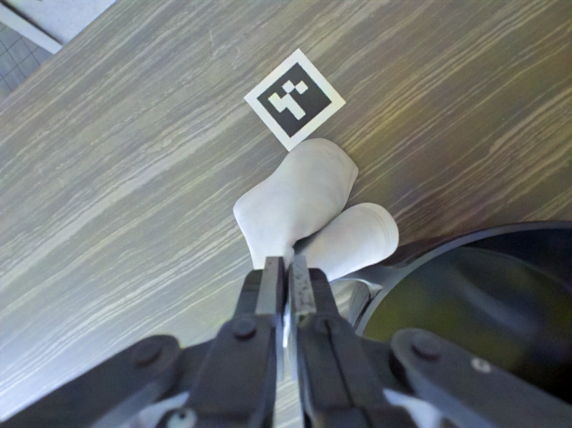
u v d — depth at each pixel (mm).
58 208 300
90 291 297
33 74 301
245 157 278
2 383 310
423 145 260
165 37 285
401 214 263
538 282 245
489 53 253
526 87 250
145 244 290
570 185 248
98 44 293
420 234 262
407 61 261
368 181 266
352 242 119
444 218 259
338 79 268
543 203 250
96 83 294
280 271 80
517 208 253
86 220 297
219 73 280
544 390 245
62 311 301
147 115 288
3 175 306
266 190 202
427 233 261
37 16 556
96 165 295
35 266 304
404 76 261
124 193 292
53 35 604
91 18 622
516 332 247
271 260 88
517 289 247
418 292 257
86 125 295
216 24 279
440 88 258
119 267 294
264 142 276
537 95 250
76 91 296
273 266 83
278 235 117
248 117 277
